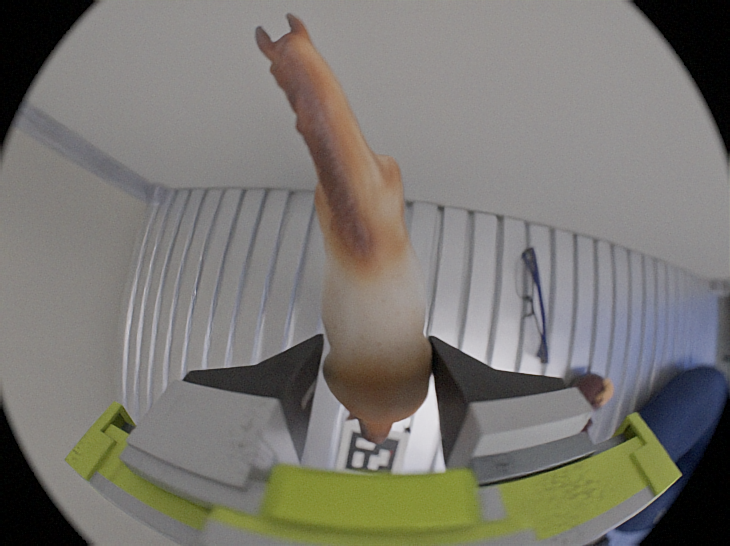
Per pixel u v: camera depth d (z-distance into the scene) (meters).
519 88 0.124
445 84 0.141
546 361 0.252
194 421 0.053
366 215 0.089
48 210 0.266
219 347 0.323
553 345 0.273
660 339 0.241
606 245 0.284
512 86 0.125
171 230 0.369
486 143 0.190
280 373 0.080
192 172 0.319
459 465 0.062
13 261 0.191
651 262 0.266
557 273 0.288
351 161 0.079
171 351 0.331
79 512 0.206
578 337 0.270
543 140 0.162
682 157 0.092
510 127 0.162
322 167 0.078
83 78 0.103
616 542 0.161
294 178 0.317
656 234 0.208
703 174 0.086
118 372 0.338
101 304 0.442
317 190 0.105
